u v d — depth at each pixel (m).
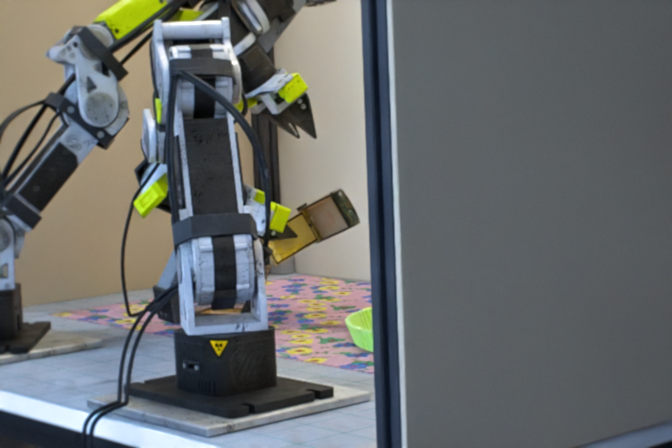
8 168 1.992
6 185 1.987
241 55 2.016
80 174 2.349
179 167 1.624
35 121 1.991
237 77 1.660
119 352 1.915
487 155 1.291
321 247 2.497
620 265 1.408
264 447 1.426
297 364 1.800
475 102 1.279
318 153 2.480
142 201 1.874
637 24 1.406
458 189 1.272
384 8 1.221
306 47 2.477
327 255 2.488
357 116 2.406
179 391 1.587
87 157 2.356
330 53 2.437
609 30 1.381
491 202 1.297
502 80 1.298
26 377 1.784
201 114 1.654
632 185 1.413
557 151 1.346
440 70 1.252
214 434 1.472
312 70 2.472
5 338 1.921
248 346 1.569
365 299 2.241
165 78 1.646
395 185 1.231
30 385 1.738
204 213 1.607
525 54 1.314
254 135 1.587
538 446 1.350
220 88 1.641
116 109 1.954
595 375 1.394
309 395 1.557
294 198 2.534
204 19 2.001
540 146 1.332
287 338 1.960
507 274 1.314
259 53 2.016
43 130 2.305
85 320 2.155
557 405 1.363
